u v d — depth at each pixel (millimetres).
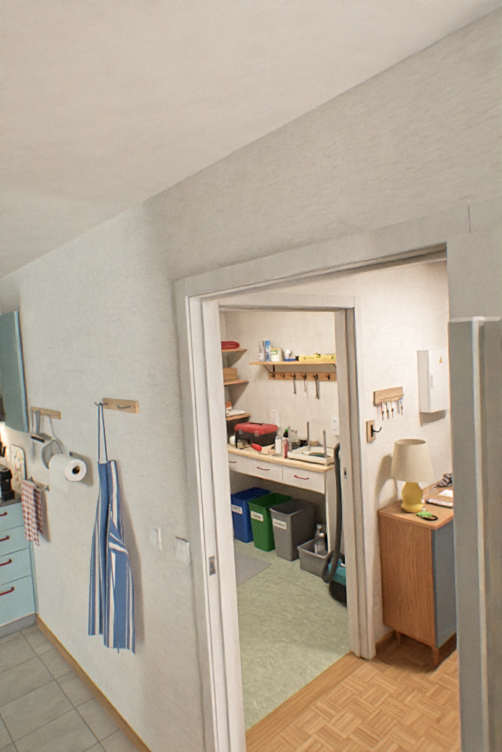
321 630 3018
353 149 1056
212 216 1453
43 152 1284
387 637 2829
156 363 1781
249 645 2909
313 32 851
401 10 807
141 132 1200
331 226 1120
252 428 4435
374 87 1004
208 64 929
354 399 2624
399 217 987
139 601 2067
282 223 1237
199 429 1617
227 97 1056
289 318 4367
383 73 986
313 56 922
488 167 849
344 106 1064
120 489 2112
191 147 1307
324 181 1124
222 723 1698
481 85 846
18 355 2991
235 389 5048
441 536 2571
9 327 3073
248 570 3878
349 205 1077
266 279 1284
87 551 2478
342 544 3653
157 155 1347
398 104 967
